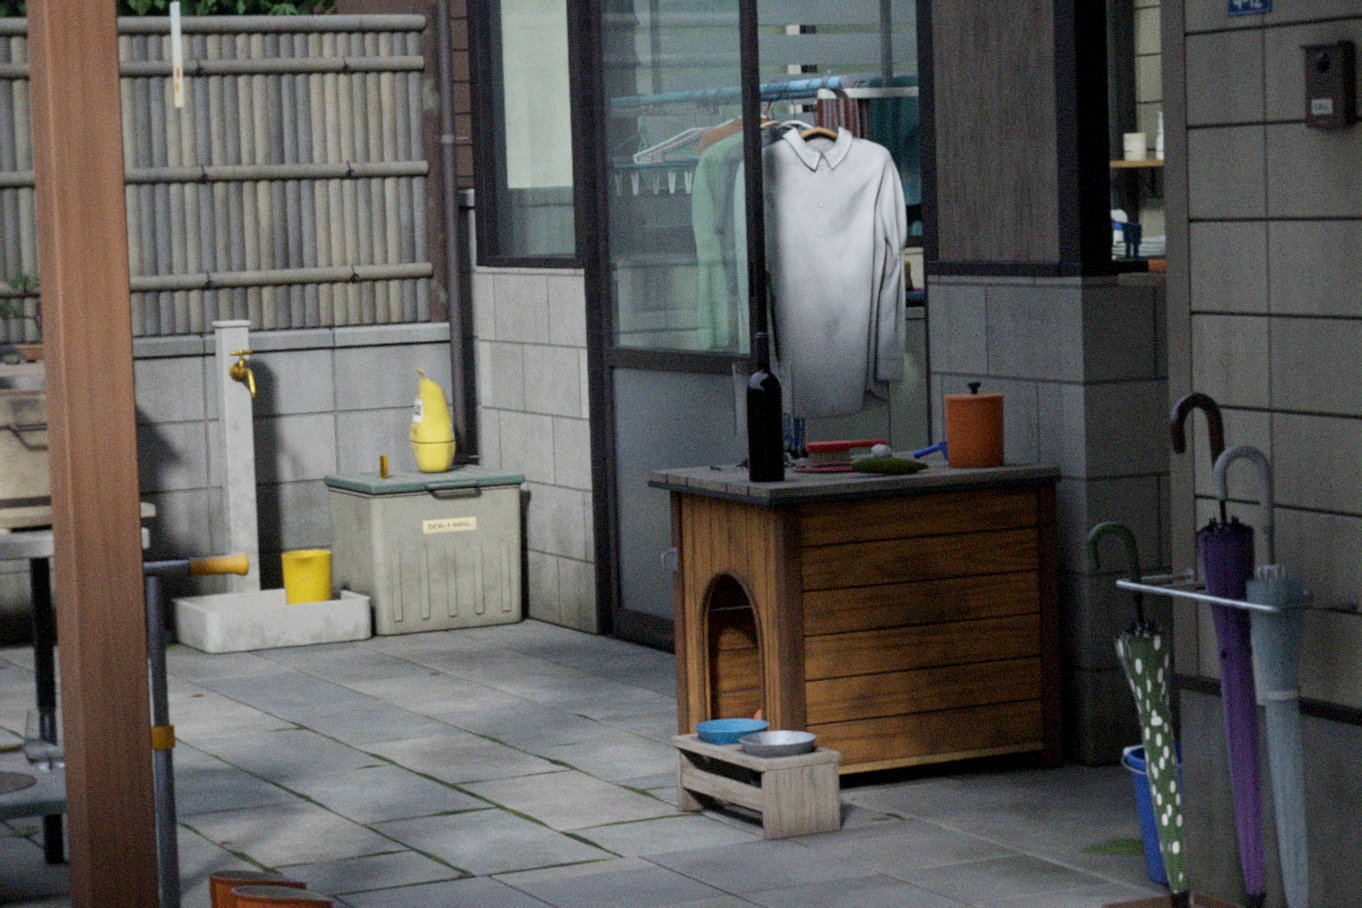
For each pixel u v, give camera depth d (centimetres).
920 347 976.3
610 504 896.5
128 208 944.4
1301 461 513.1
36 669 615.0
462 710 784.9
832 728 656.7
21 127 929.3
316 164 967.5
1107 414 677.5
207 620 896.7
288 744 743.6
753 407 657.8
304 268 968.1
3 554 549.4
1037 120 684.0
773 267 842.4
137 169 943.7
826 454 701.1
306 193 967.1
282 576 967.8
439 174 984.2
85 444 464.2
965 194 712.4
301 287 968.3
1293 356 513.1
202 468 955.3
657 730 745.4
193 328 954.8
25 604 934.7
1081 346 674.3
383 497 917.8
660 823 635.9
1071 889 565.3
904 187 872.8
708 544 681.1
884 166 855.7
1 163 928.0
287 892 454.4
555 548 930.6
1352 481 501.7
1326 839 513.9
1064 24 672.2
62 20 459.3
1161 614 686.2
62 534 468.2
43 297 469.2
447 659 871.4
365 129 974.2
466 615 931.5
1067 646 686.8
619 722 758.5
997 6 695.4
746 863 595.3
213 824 651.0
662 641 871.9
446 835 631.9
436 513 925.1
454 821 645.8
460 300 973.0
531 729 752.7
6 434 555.5
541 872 594.0
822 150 851.4
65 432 463.2
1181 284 539.1
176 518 952.8
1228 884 539.0
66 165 460.8
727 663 700.6
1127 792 651.0
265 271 962.4
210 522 957.6
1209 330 533.2
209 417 955.3
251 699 813.4
